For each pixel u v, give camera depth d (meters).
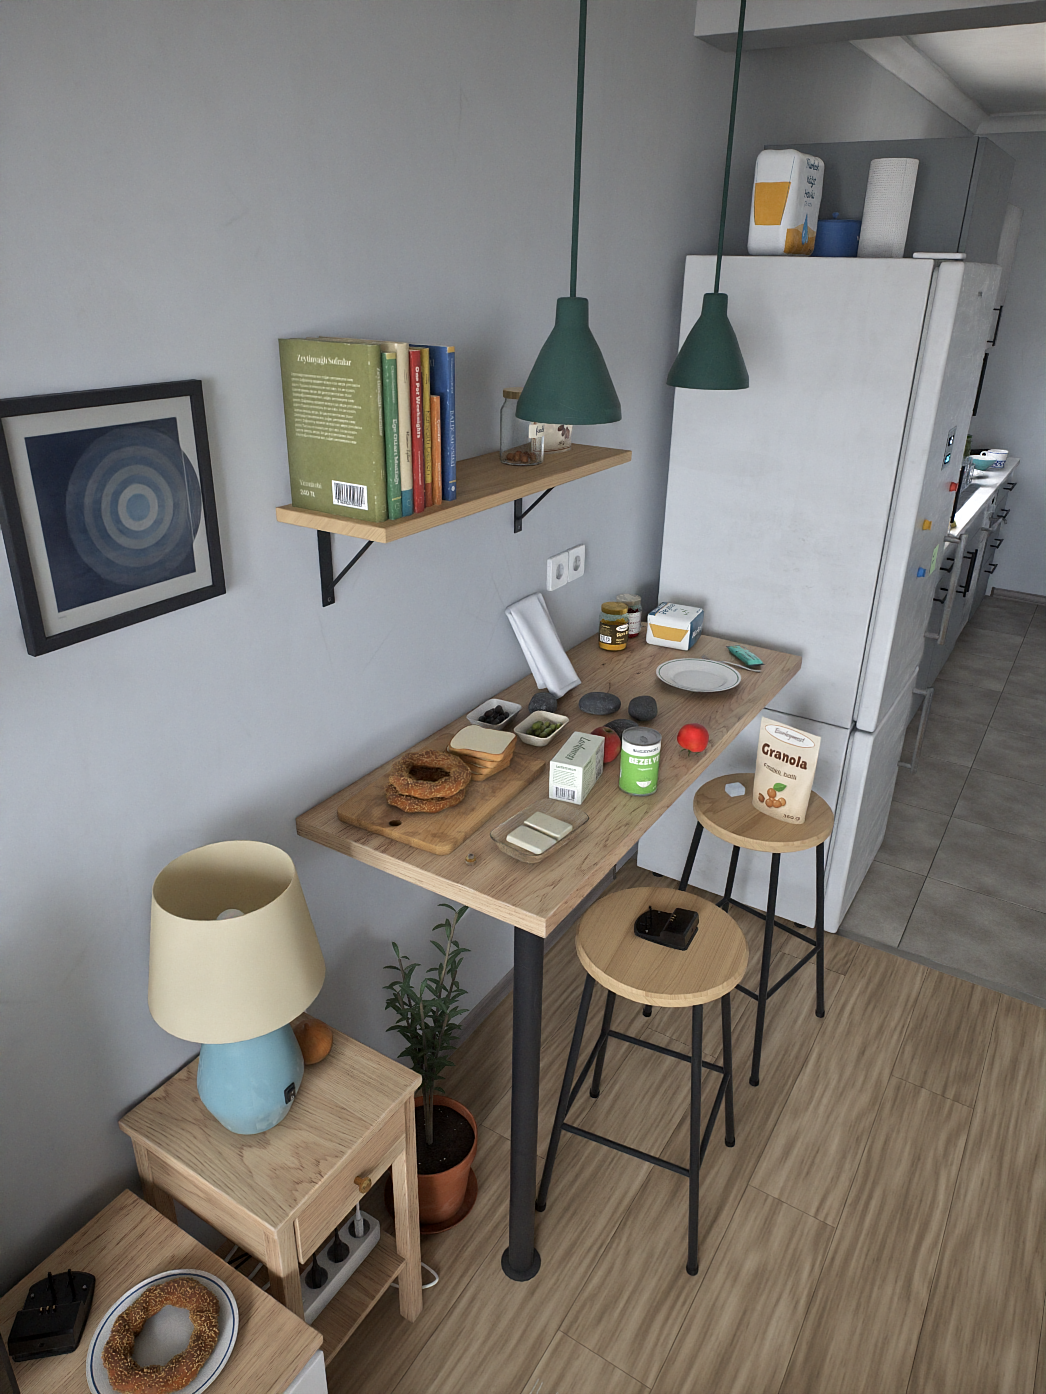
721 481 2.488
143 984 1.460
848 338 2.207
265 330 1.365
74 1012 1.360
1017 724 4.203
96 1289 1.321
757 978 2.661
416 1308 1.772
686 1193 2.038
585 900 2.915
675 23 2.149
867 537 2.338
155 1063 1.522
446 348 1.425
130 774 1.346
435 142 1.573
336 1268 1.646
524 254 1.862
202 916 1.446
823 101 3.068
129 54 1.102
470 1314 1.794
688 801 2.891
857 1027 2.496
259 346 1.362
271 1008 1.286
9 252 1.041
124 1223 1.412
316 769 1.691
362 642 1.717
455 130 1.608
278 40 1.269
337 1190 1.421
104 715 1.286
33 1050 1.315
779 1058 2.392
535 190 1.843
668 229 2.357
